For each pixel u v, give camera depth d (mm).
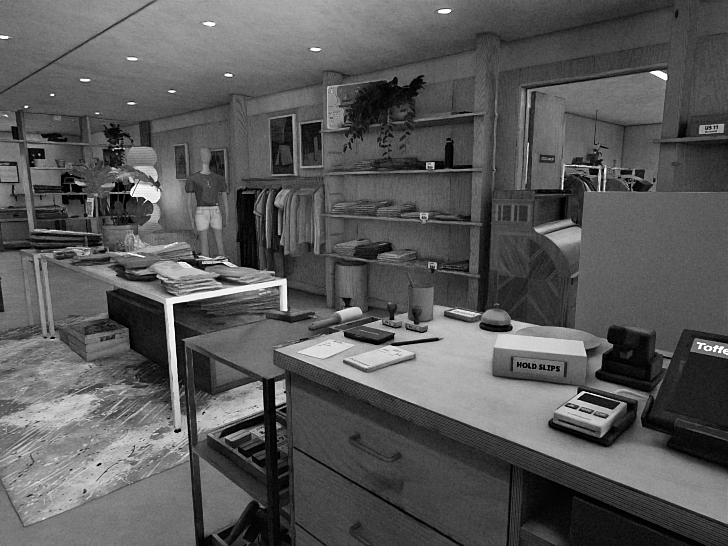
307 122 5809
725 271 1156
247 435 1554
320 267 6051
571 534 700
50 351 4044
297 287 6408
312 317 1756
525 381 973
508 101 4096
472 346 1184
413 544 950
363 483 1030
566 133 8121
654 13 3311
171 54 4384
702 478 651
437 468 883
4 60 4574
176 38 3907
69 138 11349
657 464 684
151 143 8909
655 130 9544
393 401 911
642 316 1292
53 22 3514
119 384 3369
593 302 1374
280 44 4084
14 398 3152
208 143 7526
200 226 6261
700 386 734
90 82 5563
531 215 3227
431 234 4817
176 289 2687
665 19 3272
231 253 7464
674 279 1231
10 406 3036
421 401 885
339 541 1114
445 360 1091
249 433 1560
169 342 2610
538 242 3227
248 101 6678
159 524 1982
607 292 1345
